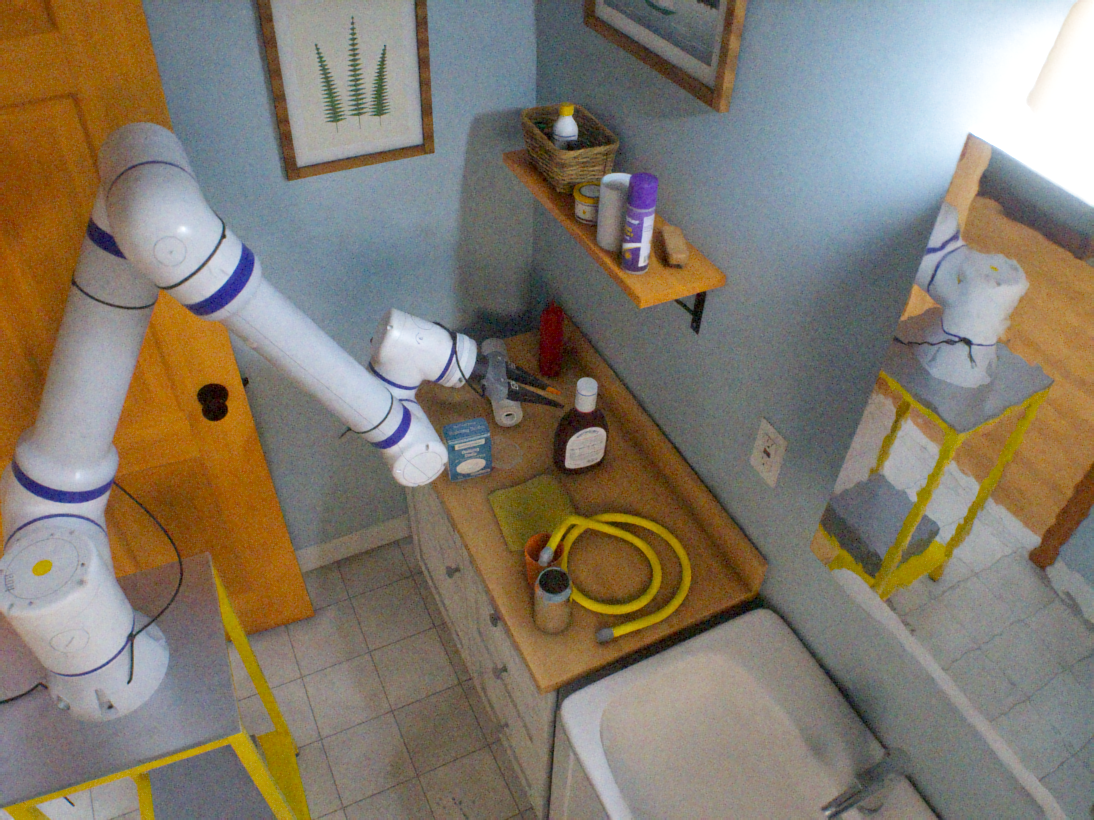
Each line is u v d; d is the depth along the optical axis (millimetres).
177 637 1339
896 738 1274
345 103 1619
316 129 1624
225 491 1899
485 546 1567
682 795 1351
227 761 1775
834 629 1356
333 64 1556
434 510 1901
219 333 1623
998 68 799
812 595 1390
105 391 1133
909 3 873
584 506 1654
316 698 2165
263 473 1912
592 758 1259
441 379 1445
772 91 1126
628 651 1420
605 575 1531
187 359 1630
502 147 1878
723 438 1518
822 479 1277
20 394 1517
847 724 1317
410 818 1944
